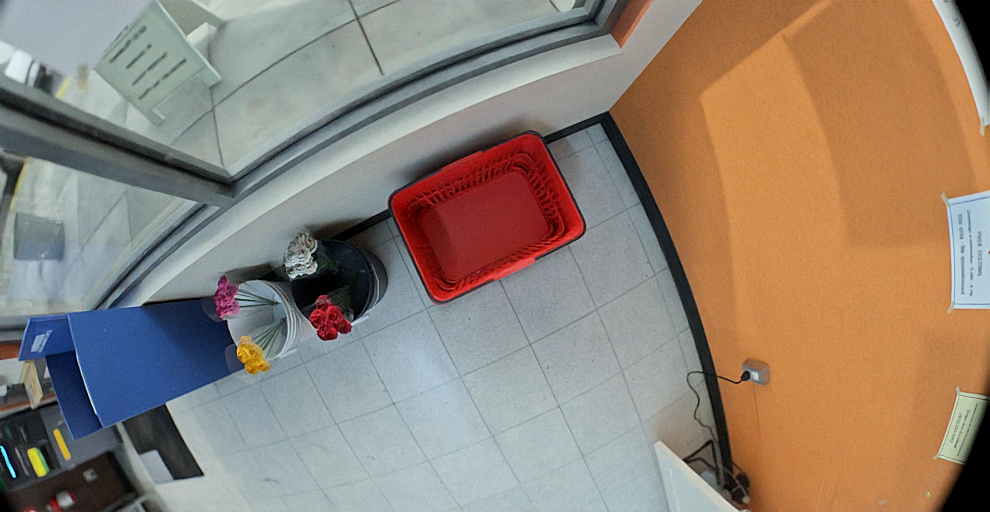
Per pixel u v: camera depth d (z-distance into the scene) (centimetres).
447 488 122.8
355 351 126.6
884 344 30.8
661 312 128.1
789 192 56.0
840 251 43.9
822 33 28.3
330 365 126.2
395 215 84.1
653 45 73.1
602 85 91.5
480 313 127.9
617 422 125.0
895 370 26.0
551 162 85.1
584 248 129.6
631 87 101.1
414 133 71.7
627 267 129.2
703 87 70.0
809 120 42.2
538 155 91.9
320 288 117.5
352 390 125.6
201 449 121.6
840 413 45.0
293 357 126.2
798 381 64.9
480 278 92.0
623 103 110.7
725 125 69.0
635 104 104.1
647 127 104.3
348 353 126.6
